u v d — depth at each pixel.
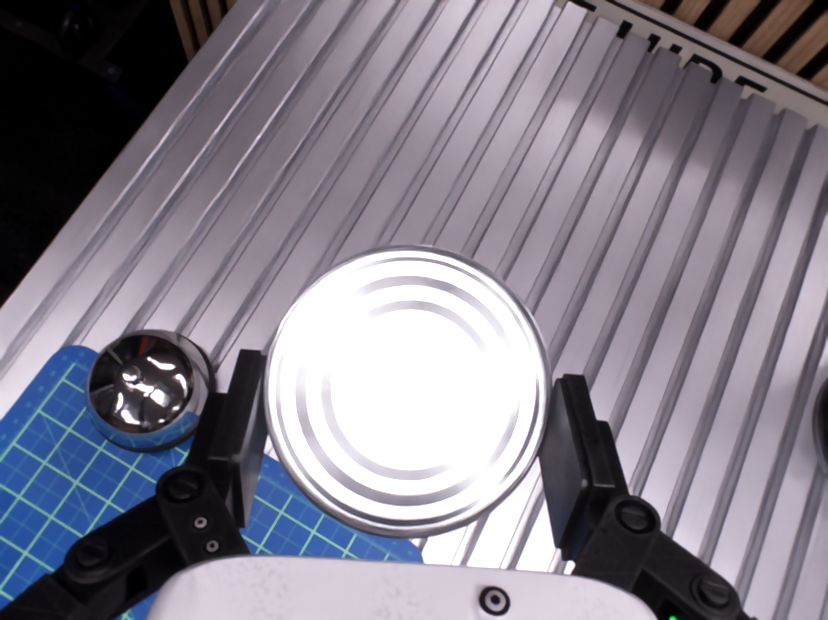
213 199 0.530
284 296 0.512
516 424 0.194
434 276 0.194
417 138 0.565
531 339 0.197
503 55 0.599
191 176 0.544
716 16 0.774
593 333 0.529
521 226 0.564
